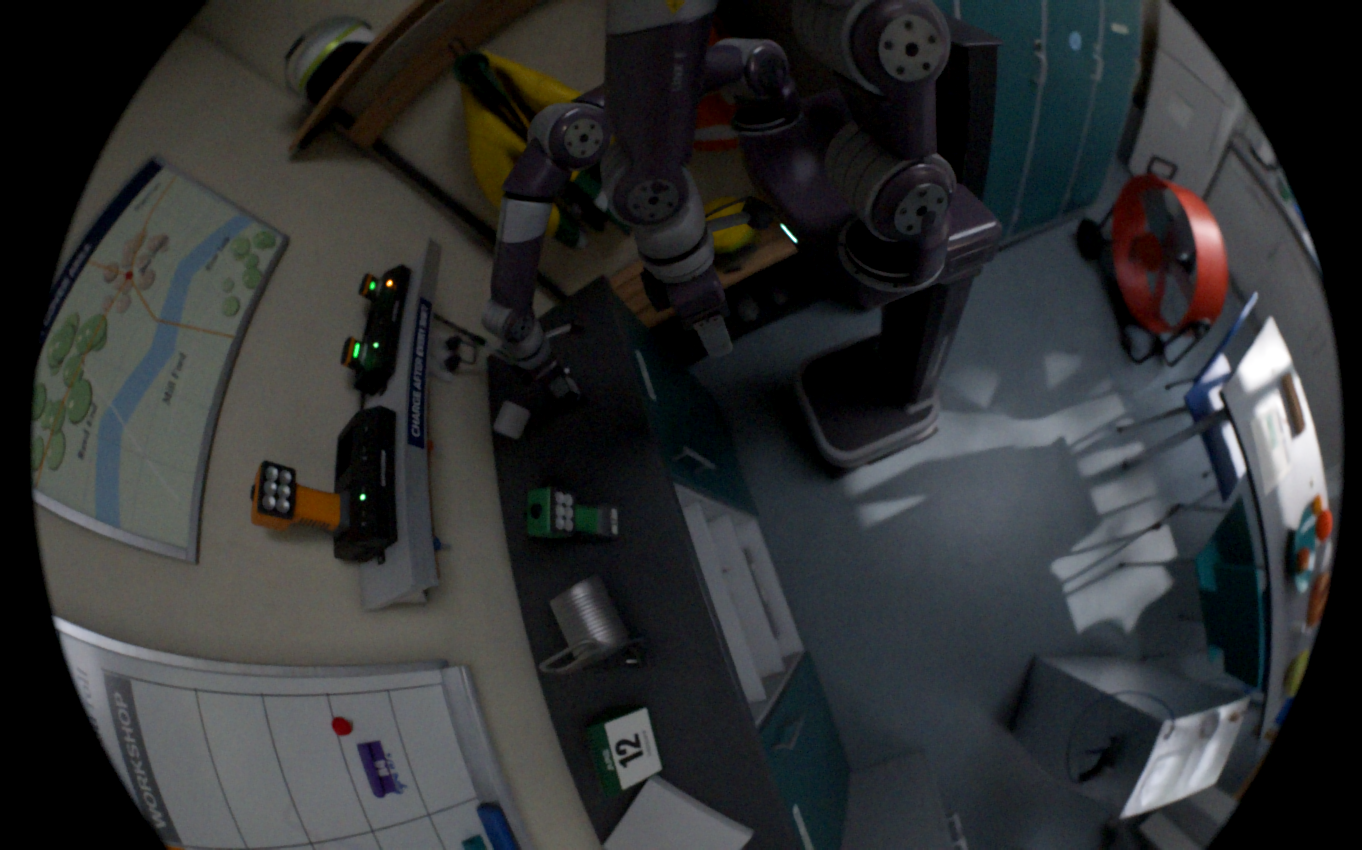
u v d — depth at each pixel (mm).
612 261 1528
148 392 171
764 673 1040
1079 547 986
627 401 791
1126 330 1012
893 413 1194
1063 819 598
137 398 150
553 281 1515
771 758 575
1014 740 883
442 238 1007
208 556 238
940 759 989
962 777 921
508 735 569
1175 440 617
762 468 1579
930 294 657
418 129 750
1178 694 291
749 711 568
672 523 688
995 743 916
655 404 891
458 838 339
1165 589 720
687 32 146
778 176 483
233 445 323
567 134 362
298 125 452
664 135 211
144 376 162
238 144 280
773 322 1724
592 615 605
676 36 147
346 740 302
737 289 1651
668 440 863
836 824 684
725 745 546
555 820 520
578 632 589
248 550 305
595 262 1504
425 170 881
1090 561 949
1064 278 1195
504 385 963
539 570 774
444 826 336
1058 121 641
